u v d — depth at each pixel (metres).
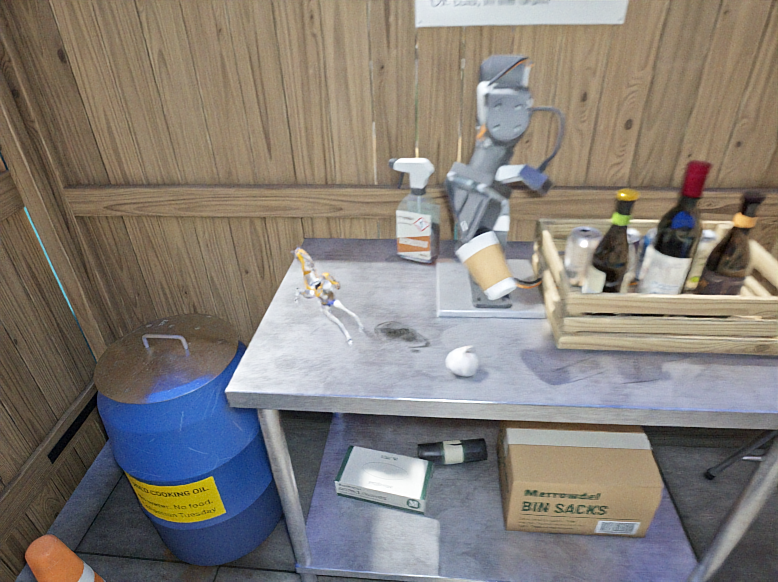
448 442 1.362
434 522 1.225
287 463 0.944
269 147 1.209
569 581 1.092
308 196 1.237
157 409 1.048
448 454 1.337
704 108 1.073
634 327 0.814
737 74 1.030
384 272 1.101
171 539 1.294
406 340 0.892
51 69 1.146
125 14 1.068
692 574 1.069
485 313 0.939
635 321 0.807
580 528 1.169
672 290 0.828
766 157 1.117
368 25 1.053
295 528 1.050
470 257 0.747
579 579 1.095
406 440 1.447
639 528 1.151
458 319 0.943
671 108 1.081
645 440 1.173
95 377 1.102
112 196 1.283
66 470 1.471
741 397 0.749
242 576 1.334
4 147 1.176
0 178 1.208
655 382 0.783
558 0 0.953
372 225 1.302
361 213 1.250
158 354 1.137
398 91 1.113
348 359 0.852
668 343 0.826
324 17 1.041
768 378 0.782
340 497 1.292
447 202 1.214
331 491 1.308
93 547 1.410
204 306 1.502
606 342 0.835
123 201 1.289
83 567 1.015
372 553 1.162
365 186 1.227
